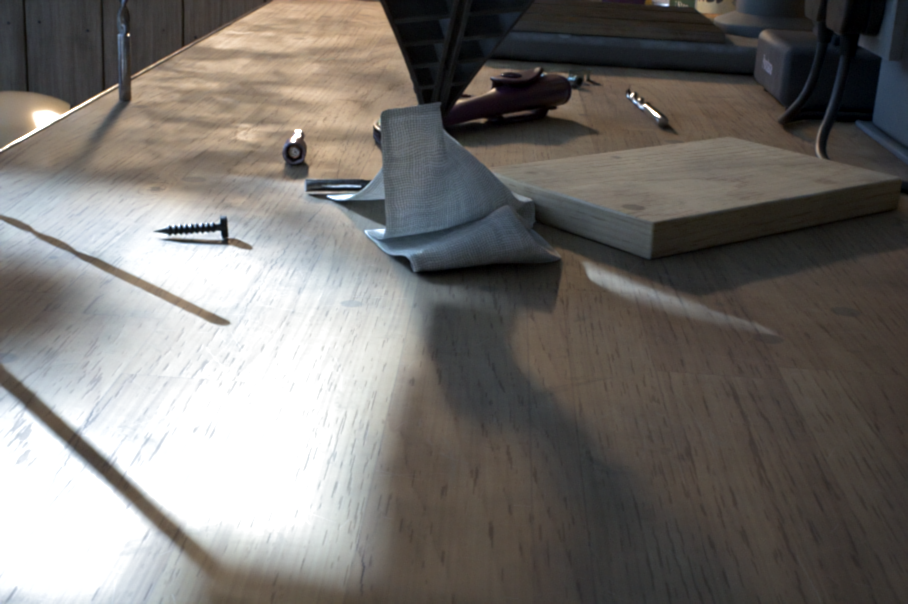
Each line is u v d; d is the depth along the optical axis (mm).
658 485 383
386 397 434
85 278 533
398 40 541
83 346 462
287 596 314
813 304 555
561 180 667
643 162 720
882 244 655
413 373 455
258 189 689
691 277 582
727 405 444
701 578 333
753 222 645
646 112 950
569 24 1188
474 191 605
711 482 387
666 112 982
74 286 523
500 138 853
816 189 680
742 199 650
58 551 328
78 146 762
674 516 365
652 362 479
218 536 340
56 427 397
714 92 1086
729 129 930
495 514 360
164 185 686
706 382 463
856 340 514
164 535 339
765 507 373
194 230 595
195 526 344
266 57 1130
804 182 695
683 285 570
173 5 2398
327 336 485
